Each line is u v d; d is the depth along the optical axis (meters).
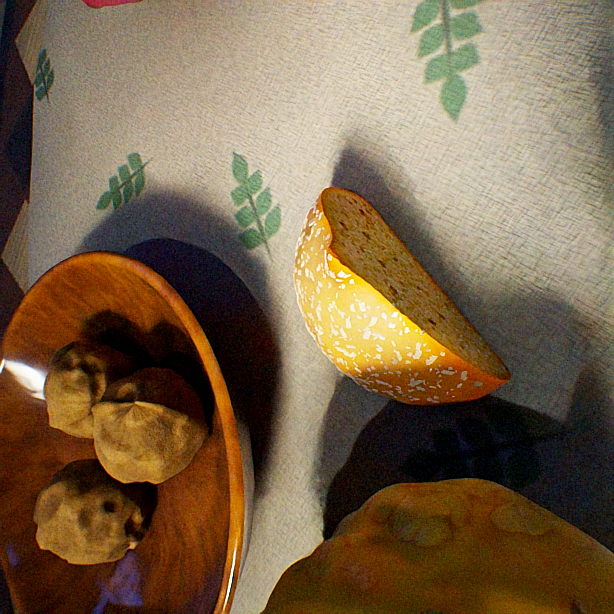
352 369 0.101
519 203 0.104
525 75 0.104
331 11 0.134
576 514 0.096
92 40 0.203
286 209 0.140
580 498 0.095
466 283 0.110
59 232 0.213
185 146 0.167
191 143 0.165
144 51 0.182
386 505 0.071
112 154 0.192
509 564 0.059
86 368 0.141
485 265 0.107
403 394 0.099
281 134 0.143
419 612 0.056
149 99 0.180
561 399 0.098
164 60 0.175
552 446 0.099
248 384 0.147
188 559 0.143
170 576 0.146
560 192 0.099
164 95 0.175
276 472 0.139
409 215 0.118
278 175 0.143
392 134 0.122
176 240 0.168
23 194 0.237
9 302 0.241
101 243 0.194
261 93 0.148
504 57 0.107
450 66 0.114
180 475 0.149
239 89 0.153
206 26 0.163
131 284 0.142
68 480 0.141
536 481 0.100
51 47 0.223
